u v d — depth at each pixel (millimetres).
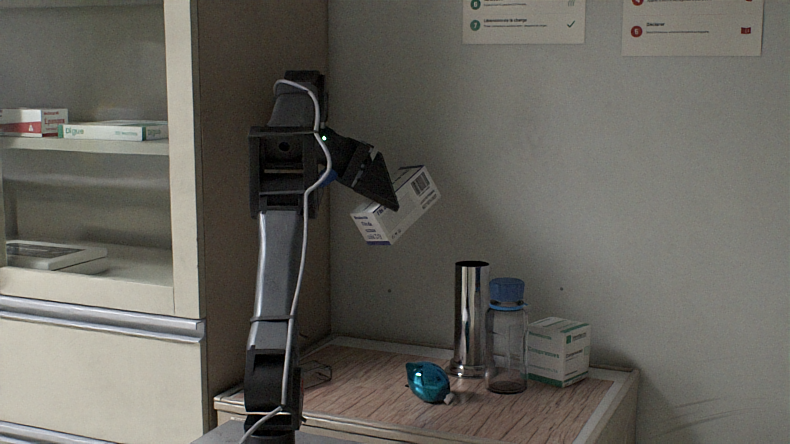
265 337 1198
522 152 1665
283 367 1182
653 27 1547
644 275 1611
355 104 1777
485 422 1396
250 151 1287
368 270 1816
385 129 1761
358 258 1820
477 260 1726
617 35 1573
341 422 1404
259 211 1284
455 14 1677
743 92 1509
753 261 1539
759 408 1568
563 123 1629
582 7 1587
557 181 1647
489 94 1673
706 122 1538
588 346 1576
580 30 1594
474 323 1585
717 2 1504
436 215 1745
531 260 1686
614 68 1583
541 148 1650
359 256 1819
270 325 1208
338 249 1835
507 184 1683
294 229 1268
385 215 1567
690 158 1555
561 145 1636
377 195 1554
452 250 1742
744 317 1557
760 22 1483
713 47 1516
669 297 1600
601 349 1659
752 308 1550
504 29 1644
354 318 1842
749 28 1491
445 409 1448
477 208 1712
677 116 1554
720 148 1535
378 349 1752
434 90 1712
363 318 1834
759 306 1545
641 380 1639
